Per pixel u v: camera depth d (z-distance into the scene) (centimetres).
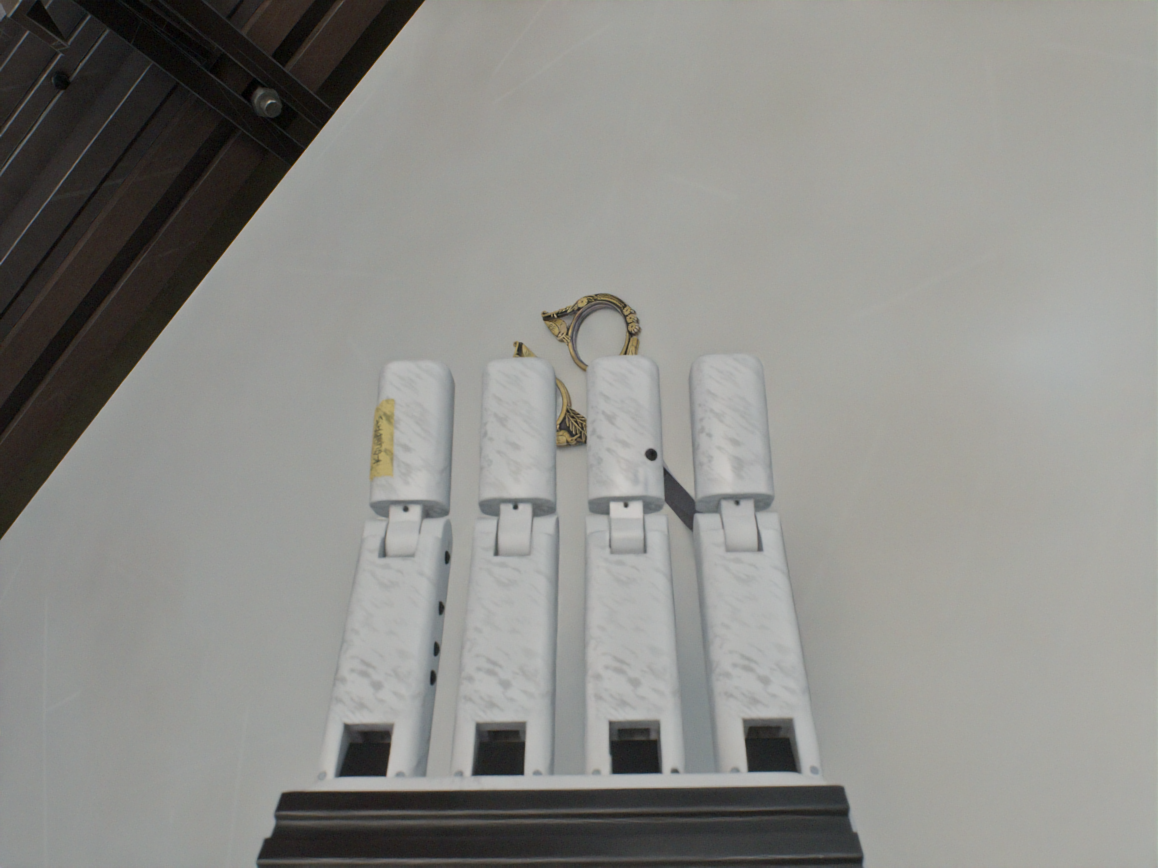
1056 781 21.0
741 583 15.3
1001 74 28.8
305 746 34.3
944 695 23.0
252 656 37.8
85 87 83.7
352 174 47.6
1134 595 21.5
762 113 33.7
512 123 41.7
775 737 13.9
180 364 50.0
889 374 27.1
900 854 22.2
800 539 26.7
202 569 41.9
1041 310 25.3
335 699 14.1
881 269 28.5
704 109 35.4
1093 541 22.5
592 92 39.4
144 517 46.3
